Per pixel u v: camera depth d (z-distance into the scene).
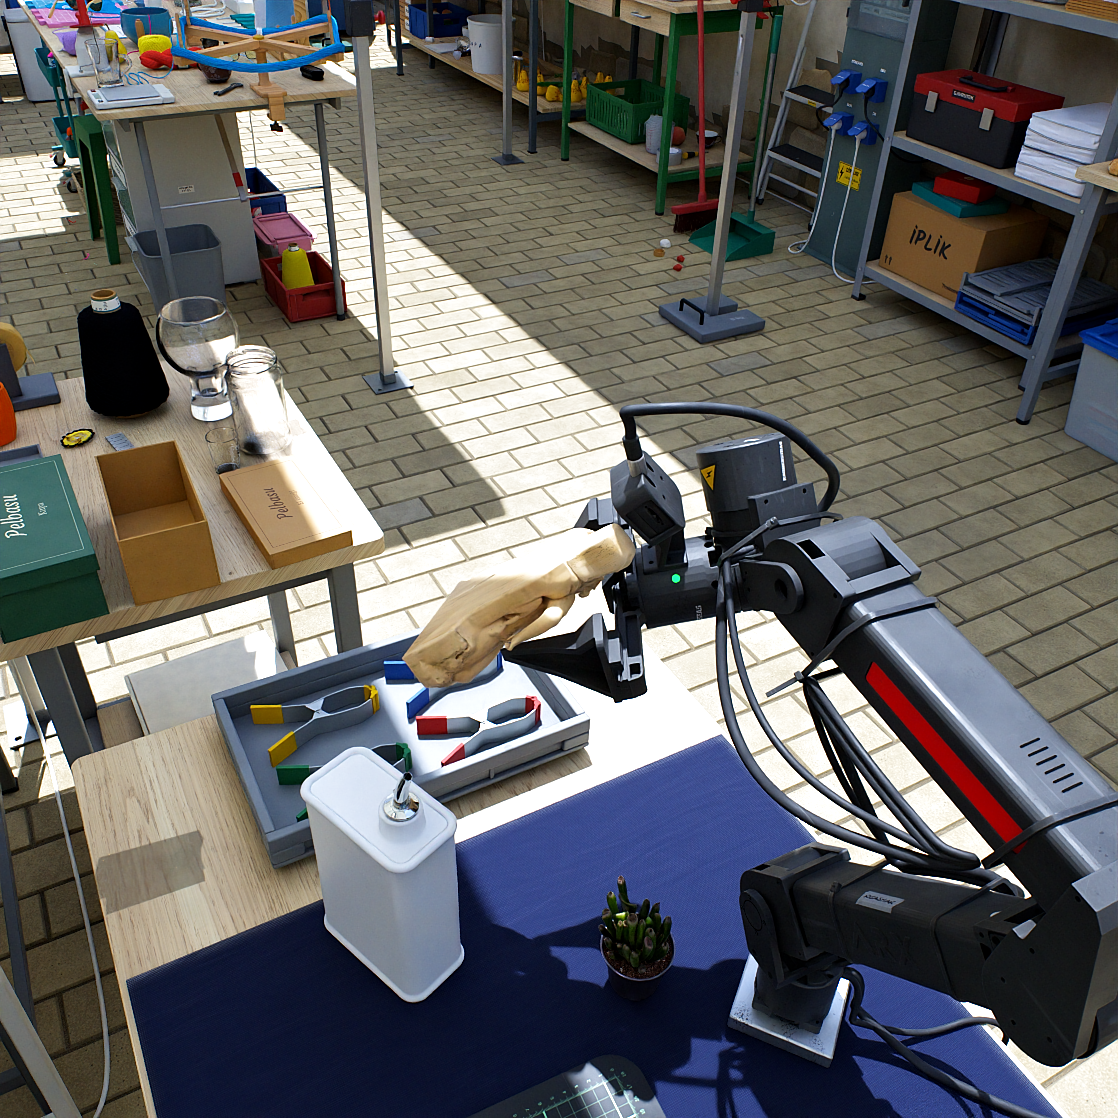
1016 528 2.600
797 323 3.540
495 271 3.840
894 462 2.835
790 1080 0.782
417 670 0.689
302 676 1.053
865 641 0.579
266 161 4.826
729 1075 0.784
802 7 4.200
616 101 4.567
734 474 0.665
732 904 0.903
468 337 3.389
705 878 0.923
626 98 4.867
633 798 0.993
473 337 3.390
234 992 0.826
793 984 0.764
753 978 0.829
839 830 0.579
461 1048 0.795
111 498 1.237
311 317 3.445
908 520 2.613
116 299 1.366
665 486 0.666
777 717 2.054
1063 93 3.308
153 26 3.246
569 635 0.682
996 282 3.236
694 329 3.394
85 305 3.510
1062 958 0.479
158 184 3.353
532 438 2.886
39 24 3.533
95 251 3.895
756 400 3.106
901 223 3.490
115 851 0.931
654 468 0.666
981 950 0.556
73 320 3.413
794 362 3.305
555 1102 0.761
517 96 5.148
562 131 4.873
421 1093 0.767
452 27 6.368
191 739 1.040
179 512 1.262
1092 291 3.235
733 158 3.180
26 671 1.912
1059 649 2.237
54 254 3.873
